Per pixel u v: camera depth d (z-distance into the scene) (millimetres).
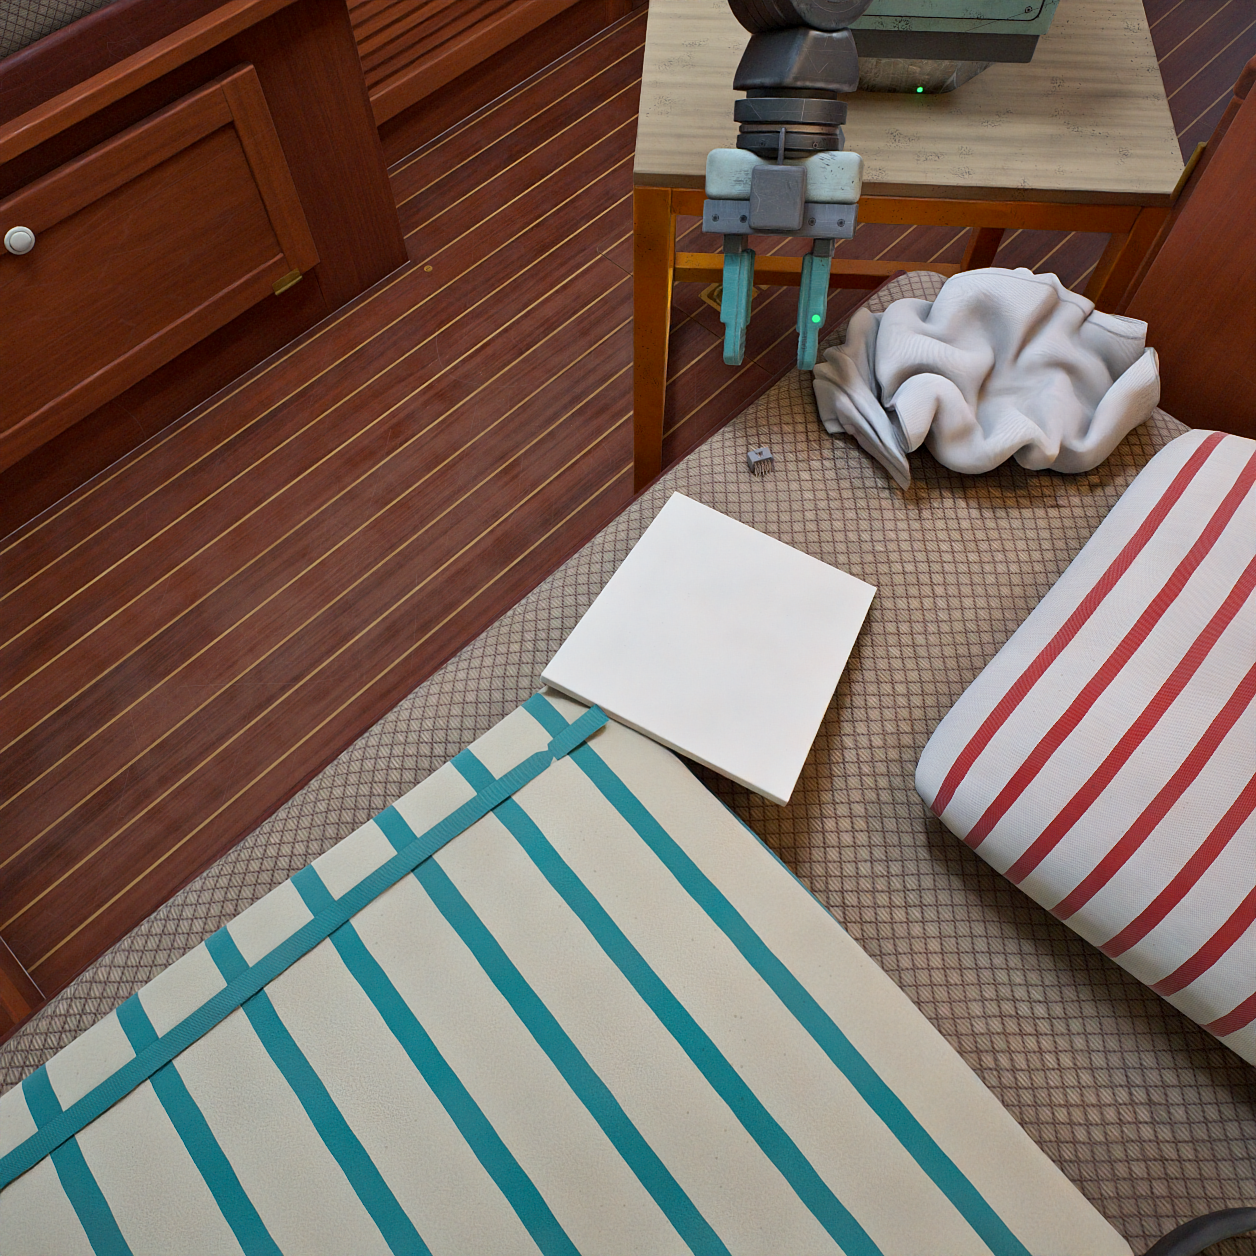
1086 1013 587
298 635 1375
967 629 696
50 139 1158
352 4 1527
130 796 1276
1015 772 565
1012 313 747
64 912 1212
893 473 743
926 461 760
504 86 1860
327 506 1468
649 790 559
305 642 1370
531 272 1670
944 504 743
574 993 505
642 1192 470
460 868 534
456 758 578
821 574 701
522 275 1667
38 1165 482
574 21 1885
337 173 1471
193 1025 508
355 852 546
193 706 1330
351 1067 498
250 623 1384
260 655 1362
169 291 1378
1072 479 752
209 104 1250
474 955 515
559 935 518
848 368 764
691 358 1585
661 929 518
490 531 1446
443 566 1421
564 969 510
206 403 1555
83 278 1278
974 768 579
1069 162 896
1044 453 709
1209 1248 533
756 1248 460
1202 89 1857
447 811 555
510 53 1822
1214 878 525
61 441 1417
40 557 1434
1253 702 554
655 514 748
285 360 1591
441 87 1759
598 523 1450
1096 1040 580
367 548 1436
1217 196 699
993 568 718
